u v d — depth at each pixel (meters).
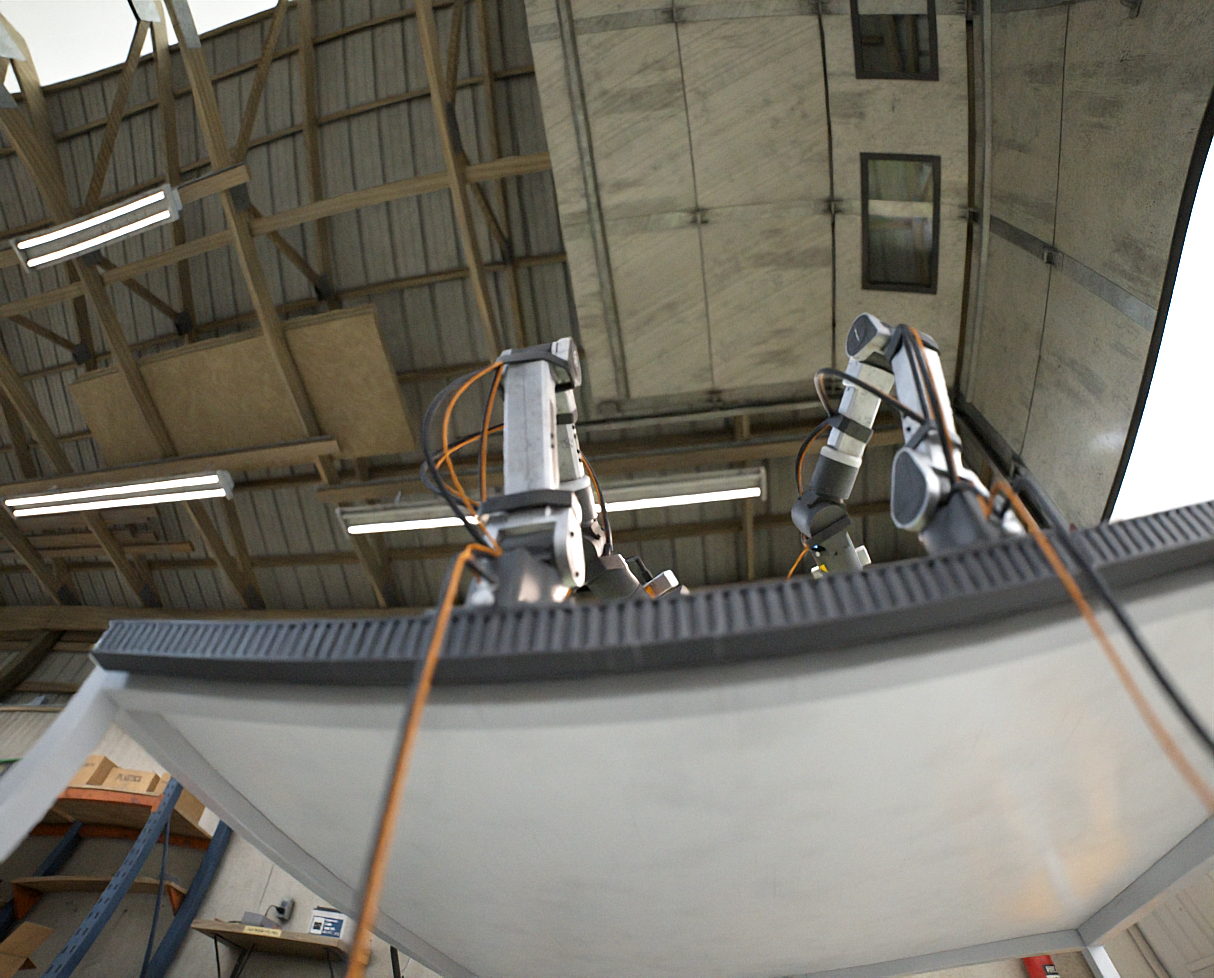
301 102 3.879
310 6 3.604
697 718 0.507
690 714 0.449
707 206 2.795
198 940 2.397
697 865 0.690
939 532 0.569
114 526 4.824
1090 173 1.648
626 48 2.423
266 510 4.652
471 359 4.282
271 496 4.619
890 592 0.428
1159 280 1.429
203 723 0.561
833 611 0.421
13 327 4.399
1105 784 0.645
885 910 0.854
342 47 3.772
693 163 2.692
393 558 4.575
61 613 4.642
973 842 0.707
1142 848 0.793
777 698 0.439
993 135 2.179
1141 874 0.866
